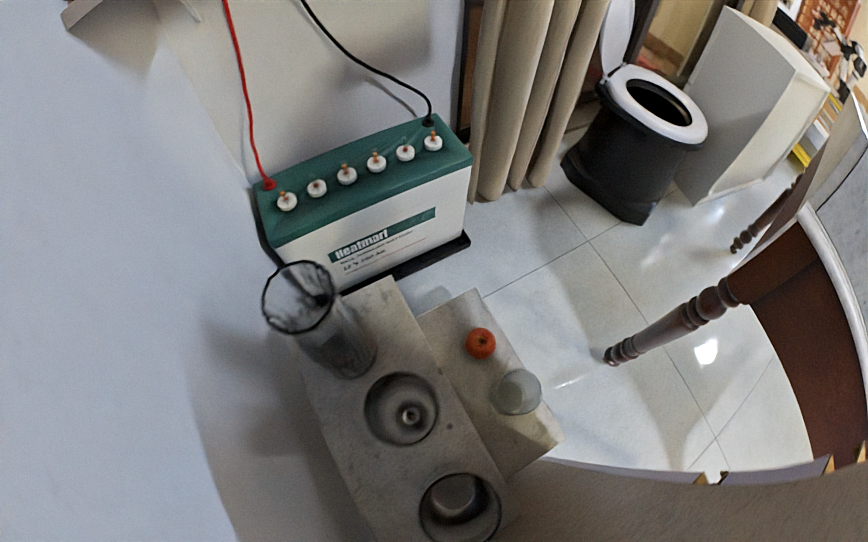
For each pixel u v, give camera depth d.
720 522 0.150
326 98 0.723
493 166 0.971
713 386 0.856
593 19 0.593
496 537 0.402
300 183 0.737
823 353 0.257
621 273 1.040
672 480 0.270
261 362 0.407
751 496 0.145
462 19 0.699
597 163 1.090
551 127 0.903
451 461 0.388
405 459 0.389
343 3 0.549
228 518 0.177
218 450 0.217
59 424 0.081
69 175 0.142
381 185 0.731
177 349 0.229
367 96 0.775
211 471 0.193
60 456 0.071
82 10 0.110
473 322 0.720
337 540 0.319
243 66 0.555
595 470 0.449
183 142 0.407
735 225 1.147
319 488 0.367
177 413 0.191
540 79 0.749
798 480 0.106
